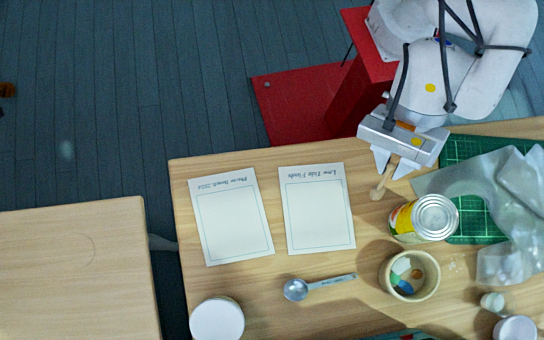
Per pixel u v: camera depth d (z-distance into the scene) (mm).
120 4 1644
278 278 653
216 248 663
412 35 810
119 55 1578
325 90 1528
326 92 1526
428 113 460
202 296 645
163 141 1486
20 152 1474
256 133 1495
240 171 696
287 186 690
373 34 888
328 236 669
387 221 677
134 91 1537
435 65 421
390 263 612
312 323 635
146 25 1615
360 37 893
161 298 1344
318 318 637
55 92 1537
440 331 629
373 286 650
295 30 1610
